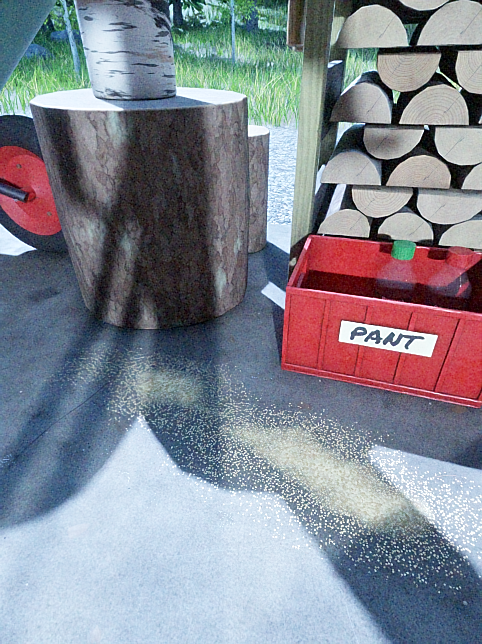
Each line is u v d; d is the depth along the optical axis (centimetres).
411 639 40.3
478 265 73.2
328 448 58.5
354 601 42.8
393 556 46.4
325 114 78.0
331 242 78.9
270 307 89.5
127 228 70.0
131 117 60.8
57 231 106.3
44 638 40.6
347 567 45.5
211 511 50.8
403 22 87.9
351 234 83.0
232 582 44.3
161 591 43.7
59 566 45.9
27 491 53.4
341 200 86.2
